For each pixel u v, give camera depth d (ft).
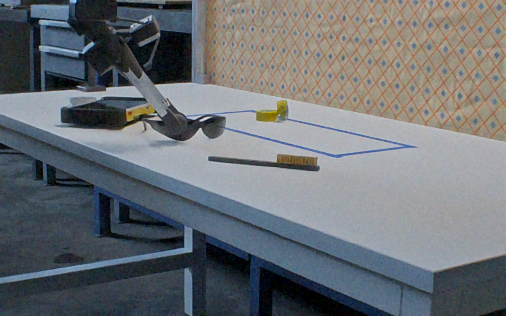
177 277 10.345
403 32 6.477
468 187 4.483
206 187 4.394
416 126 6.349
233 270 10.649
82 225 12.412
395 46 6.559
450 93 6.165
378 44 6.703
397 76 6.573
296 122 6.420
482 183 4.577
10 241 11.568
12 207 13.279
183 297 9.697
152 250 11.350
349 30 6.951
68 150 5.659
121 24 10.566
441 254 3.368
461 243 3.513
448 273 3.209
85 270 8.198
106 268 8.318
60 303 9.409
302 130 6.087
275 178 4.617
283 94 7.713
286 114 6.529
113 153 5.190
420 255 3.354
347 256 3.550
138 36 5.238
